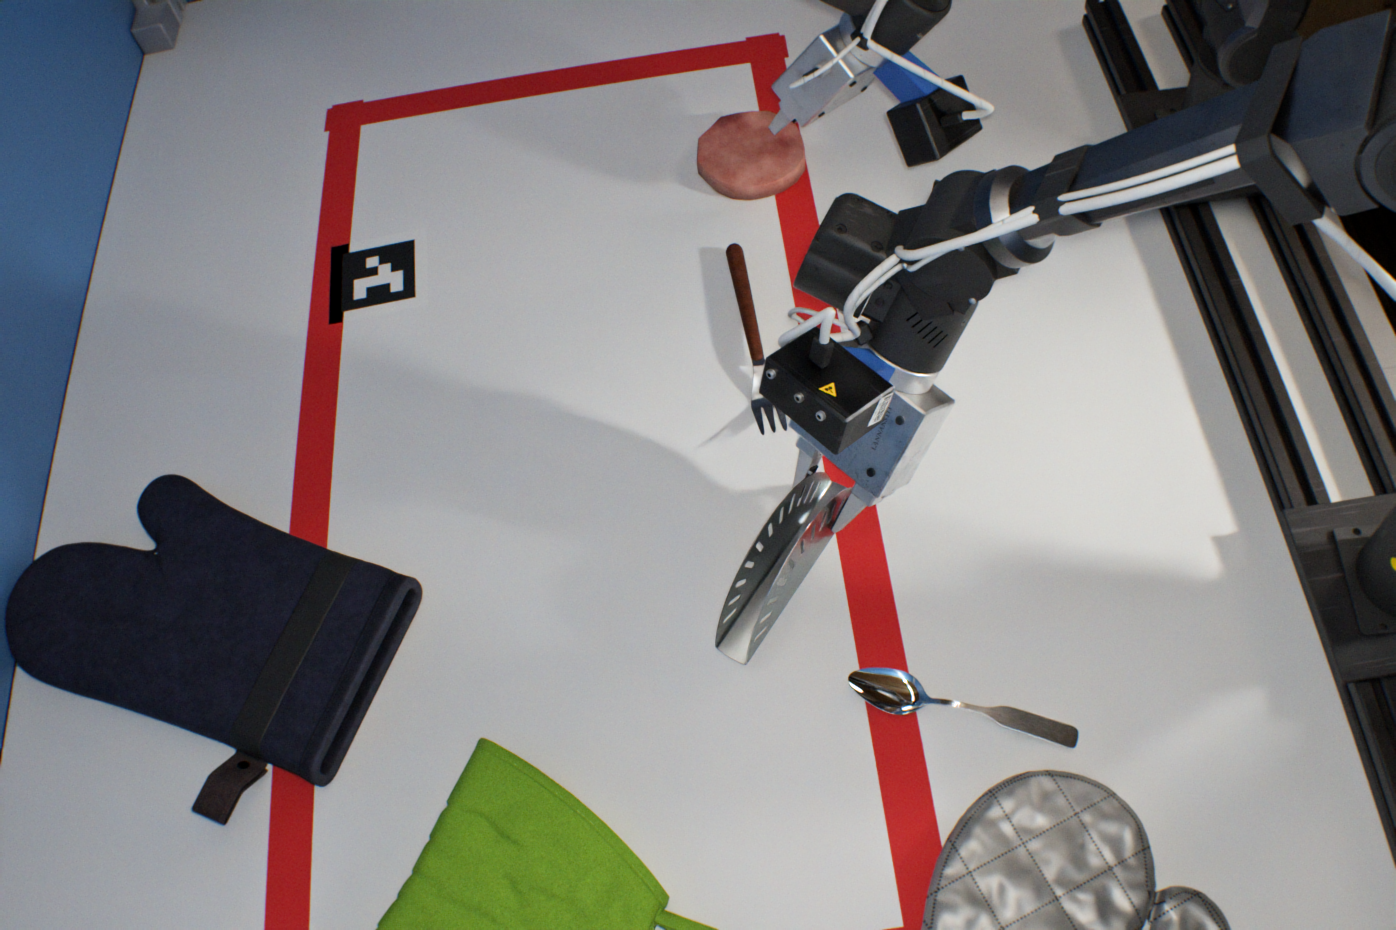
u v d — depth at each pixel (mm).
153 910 802
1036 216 623
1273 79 528
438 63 1196
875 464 807
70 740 872
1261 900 730
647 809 804
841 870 770
